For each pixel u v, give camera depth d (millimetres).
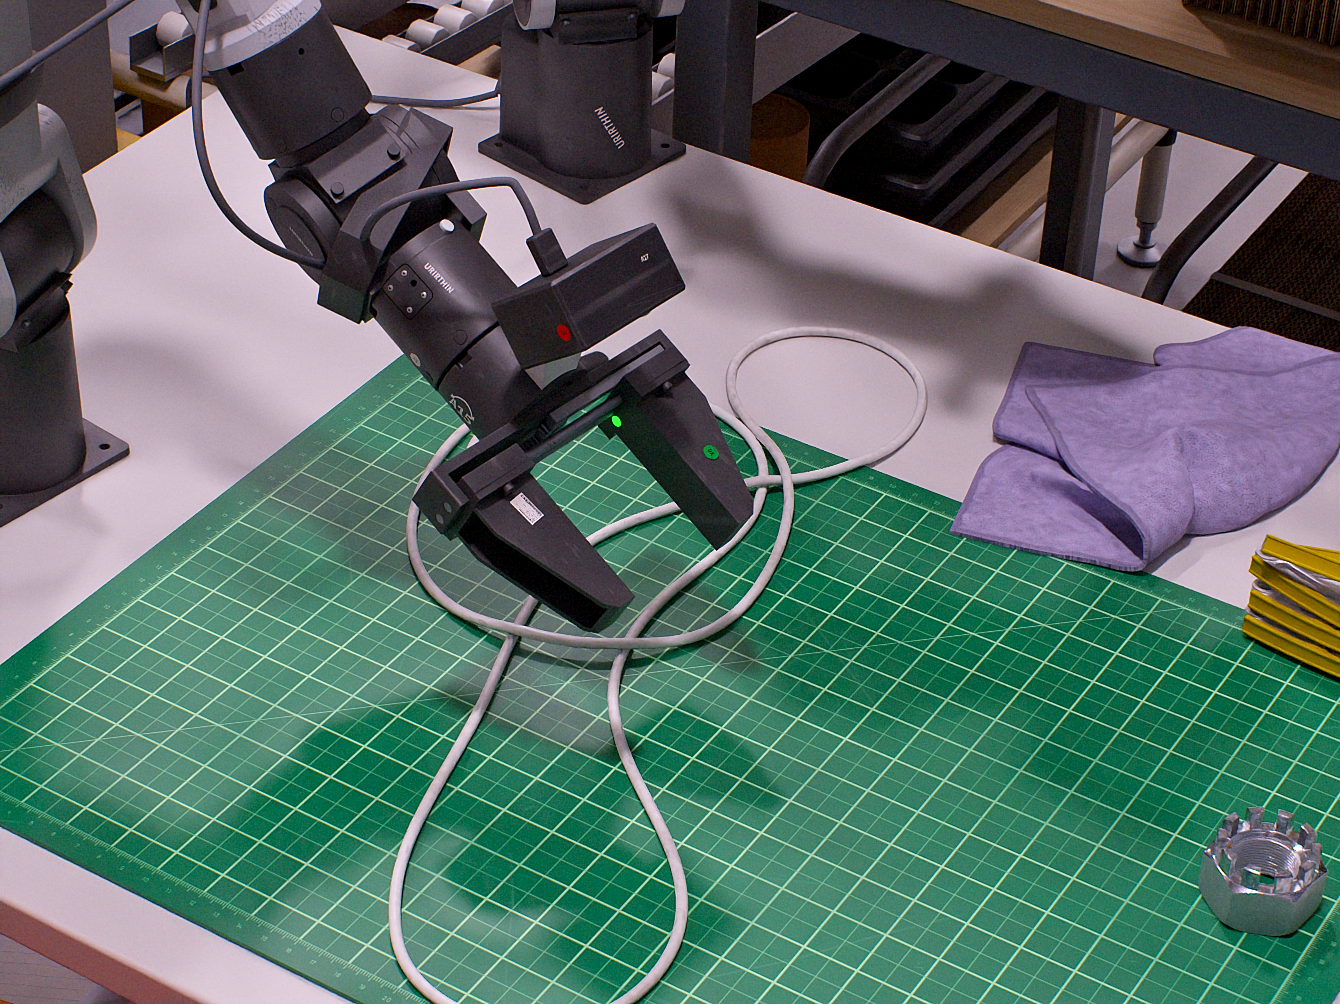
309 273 1393
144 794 1354
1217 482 1540
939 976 1280
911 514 1542
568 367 1344
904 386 1640
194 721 1395
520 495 1322
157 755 1375
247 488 1541
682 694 1422
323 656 1436
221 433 1584
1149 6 1834
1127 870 1336
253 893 1306
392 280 1350
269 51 1326
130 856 1322
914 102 2796
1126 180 3304
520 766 1378
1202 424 1559
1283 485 1555
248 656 1434
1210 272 3157
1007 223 2860
